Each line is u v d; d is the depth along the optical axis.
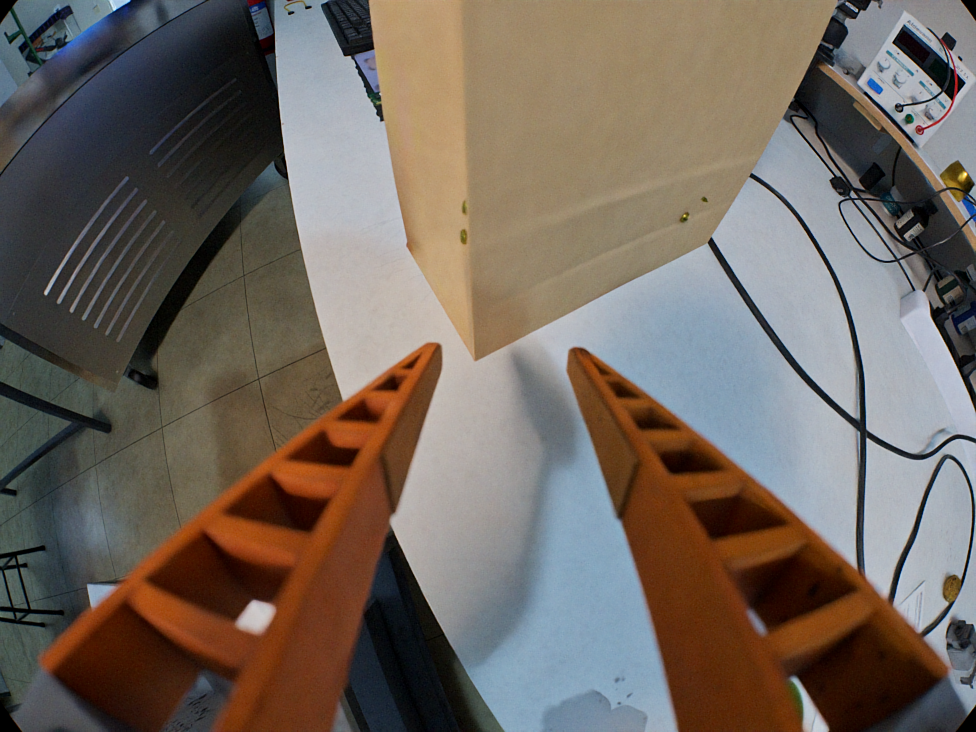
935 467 0.183
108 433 0.839
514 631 0.146
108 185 0.523
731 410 0.196
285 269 1.121
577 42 0.064
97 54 0.283
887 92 0.184
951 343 0.204
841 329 0.232
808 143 0.378
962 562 0.133
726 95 0.102
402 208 0.185
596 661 0.140
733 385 0.203
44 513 0.652
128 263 0.689
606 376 0.090
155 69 0.472
